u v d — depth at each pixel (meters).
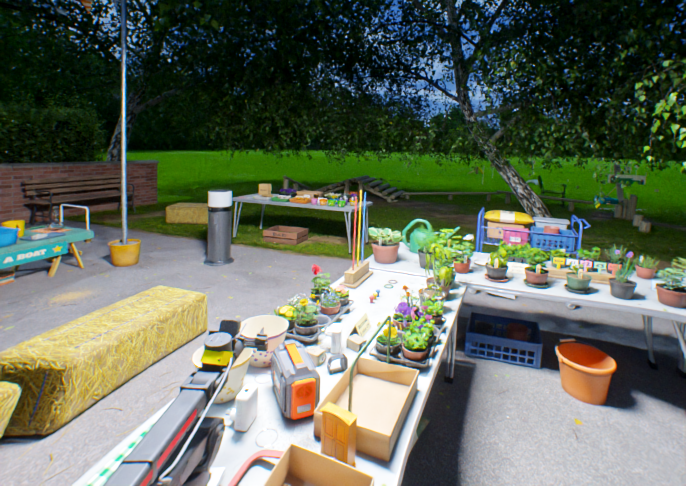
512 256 2.615
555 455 1.738
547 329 2.876
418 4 6.333
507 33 3.634
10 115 6.069
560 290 2.107
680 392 2.261
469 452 1.700
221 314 2.965
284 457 0.868
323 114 6.191
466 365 2.365
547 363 2.406
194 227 5.921
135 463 0.666
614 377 2.298
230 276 3.816
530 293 2.078
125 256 3.964
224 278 3.754
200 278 3.731
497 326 2.910
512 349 2.532
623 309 1.924
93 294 3.247
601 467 1.734
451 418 1.888
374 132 6.382
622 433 1.910
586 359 2.232
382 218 7.084
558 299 2.029
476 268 2.454
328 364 1.273
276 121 5.657
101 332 2.064
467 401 2.019
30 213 5.872
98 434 1.823
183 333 2.446
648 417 2.035
